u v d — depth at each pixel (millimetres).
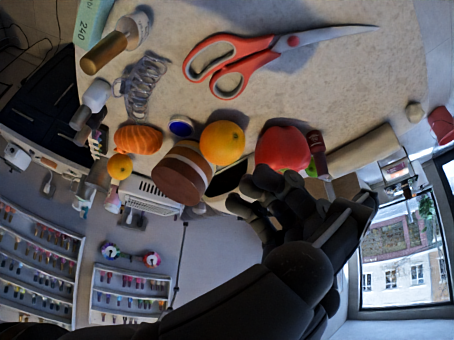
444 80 583
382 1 75
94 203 747
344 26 104
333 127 231
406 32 87
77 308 391
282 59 152
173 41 141
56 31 569
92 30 100
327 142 265
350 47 125
